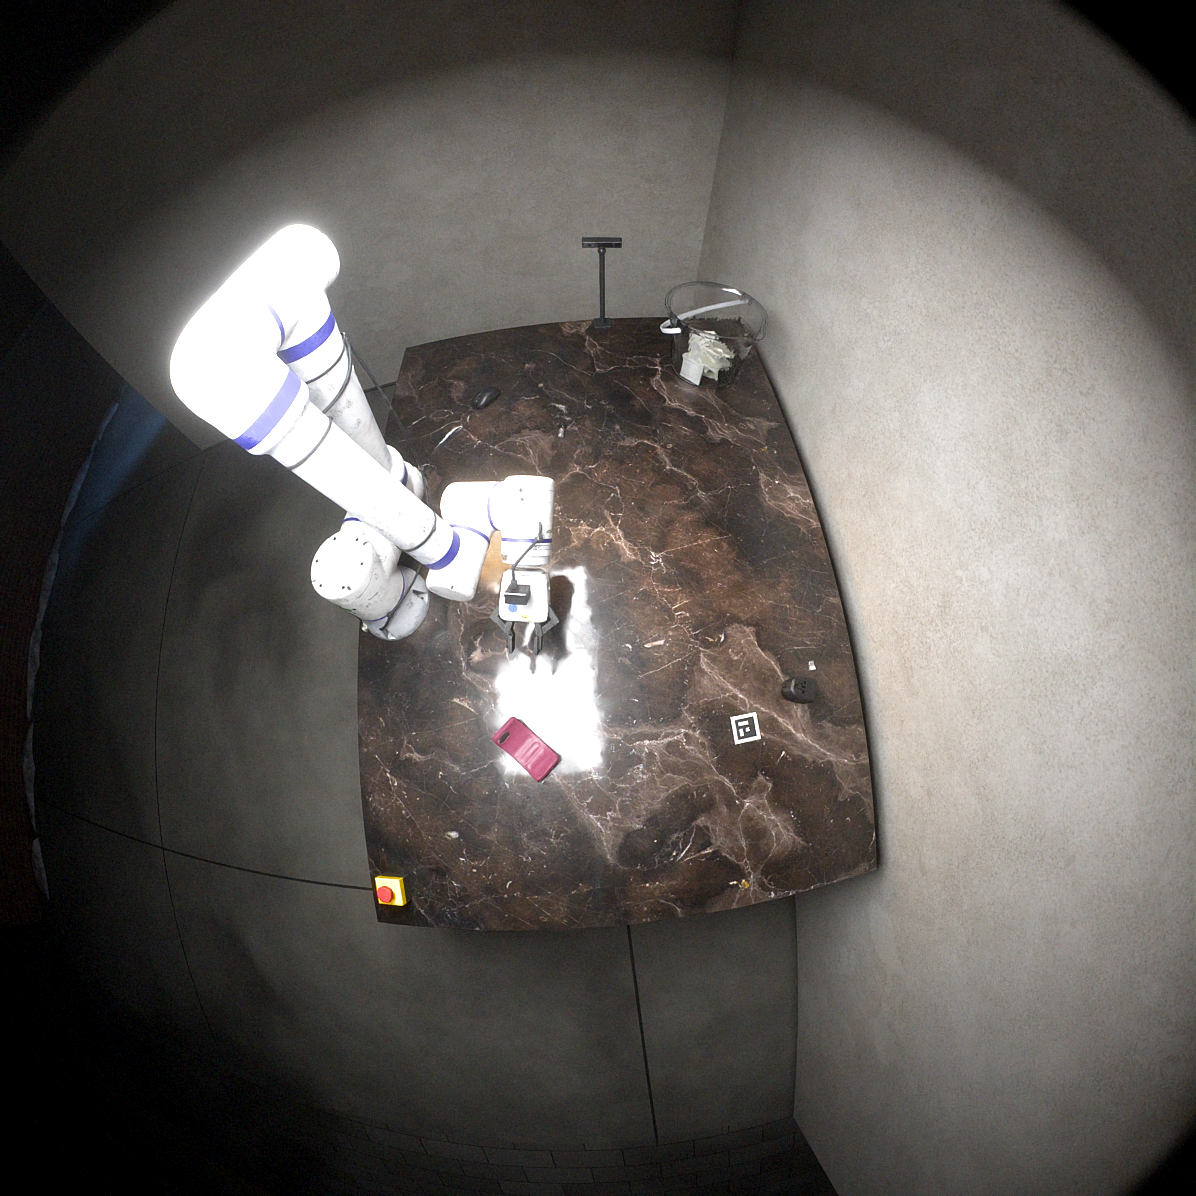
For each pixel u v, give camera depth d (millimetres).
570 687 1013
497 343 1320
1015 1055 326
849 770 960
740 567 1096
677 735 985
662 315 2228
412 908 860
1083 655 427
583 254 1765
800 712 999
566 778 957
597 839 921
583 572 1087
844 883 1233
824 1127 929
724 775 961
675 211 1528
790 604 1072
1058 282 286
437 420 1223
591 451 1186
